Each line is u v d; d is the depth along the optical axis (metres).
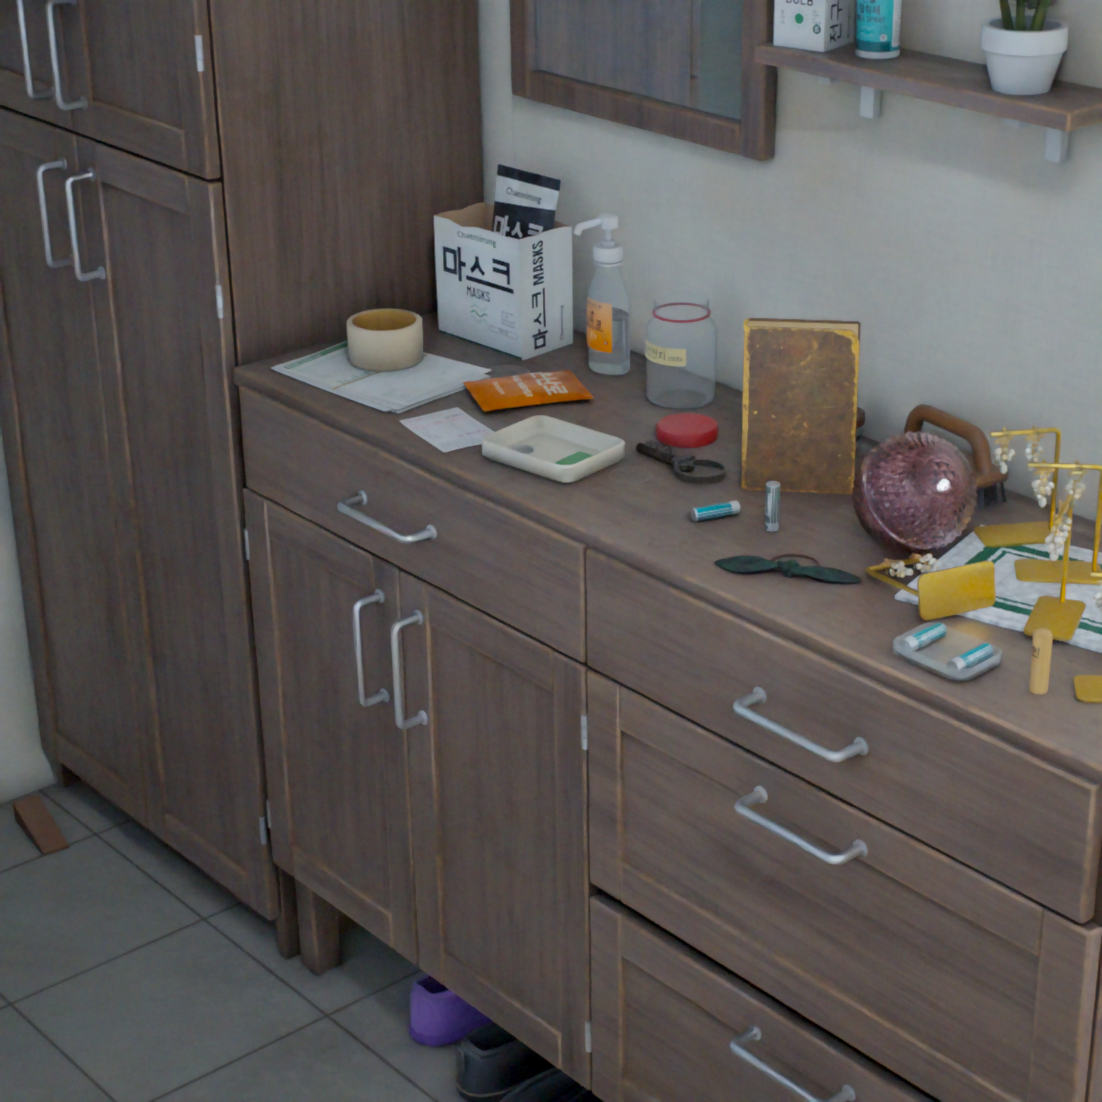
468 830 2.597
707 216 2.586
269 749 2.904
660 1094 2.447
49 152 2.903
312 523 2.665
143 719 3.169
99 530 3.106
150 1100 2.816
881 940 2.092
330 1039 2.923
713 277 2.608
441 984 2.956
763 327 2.277
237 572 2.835
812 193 2.448
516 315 2.703
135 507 3.012
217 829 3.101
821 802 2.093
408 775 2.658
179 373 2.817
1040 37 2.063
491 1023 2.827
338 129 2.713
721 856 2.243
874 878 2.075
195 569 2.933
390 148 2.772
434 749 2.597
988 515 2.283
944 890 1.998
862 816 2.055
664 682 2.224
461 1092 2.803
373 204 2.781
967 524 2.264
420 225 2.839
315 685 2.776
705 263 2.611
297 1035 2.932
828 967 2.163
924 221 2.336
